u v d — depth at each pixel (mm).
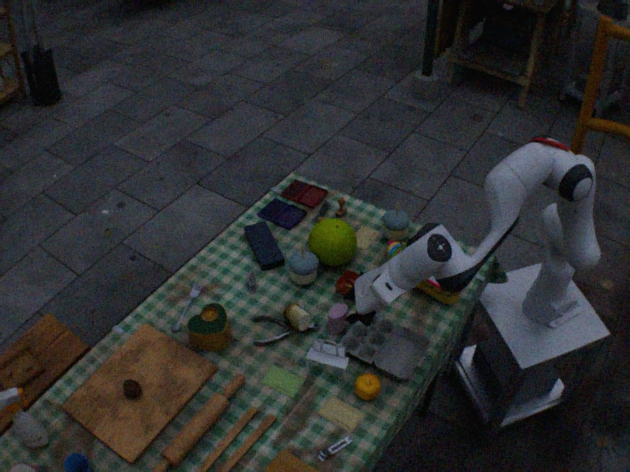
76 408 1326
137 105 3957
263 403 1385
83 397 1354
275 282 1698
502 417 1867
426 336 1545
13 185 3258
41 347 1806
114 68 4460
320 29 4983
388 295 1305
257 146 3529
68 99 4082
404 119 3785
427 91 3953
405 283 1308
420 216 3033
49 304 2537
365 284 1420
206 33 4951
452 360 2175
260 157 3439
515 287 1902
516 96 4090
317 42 4752
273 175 3302
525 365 1656
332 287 1684
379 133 3648
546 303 1729
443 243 1261
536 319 1776
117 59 4598
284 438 1311
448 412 2144
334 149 3504
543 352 1690
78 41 5001
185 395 1378
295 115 3812
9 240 2874
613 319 2466
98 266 2738
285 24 5080
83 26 5320
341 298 1651
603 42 2733
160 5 5495
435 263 1241
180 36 4920
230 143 3557
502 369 1998
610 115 3958
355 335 1544
